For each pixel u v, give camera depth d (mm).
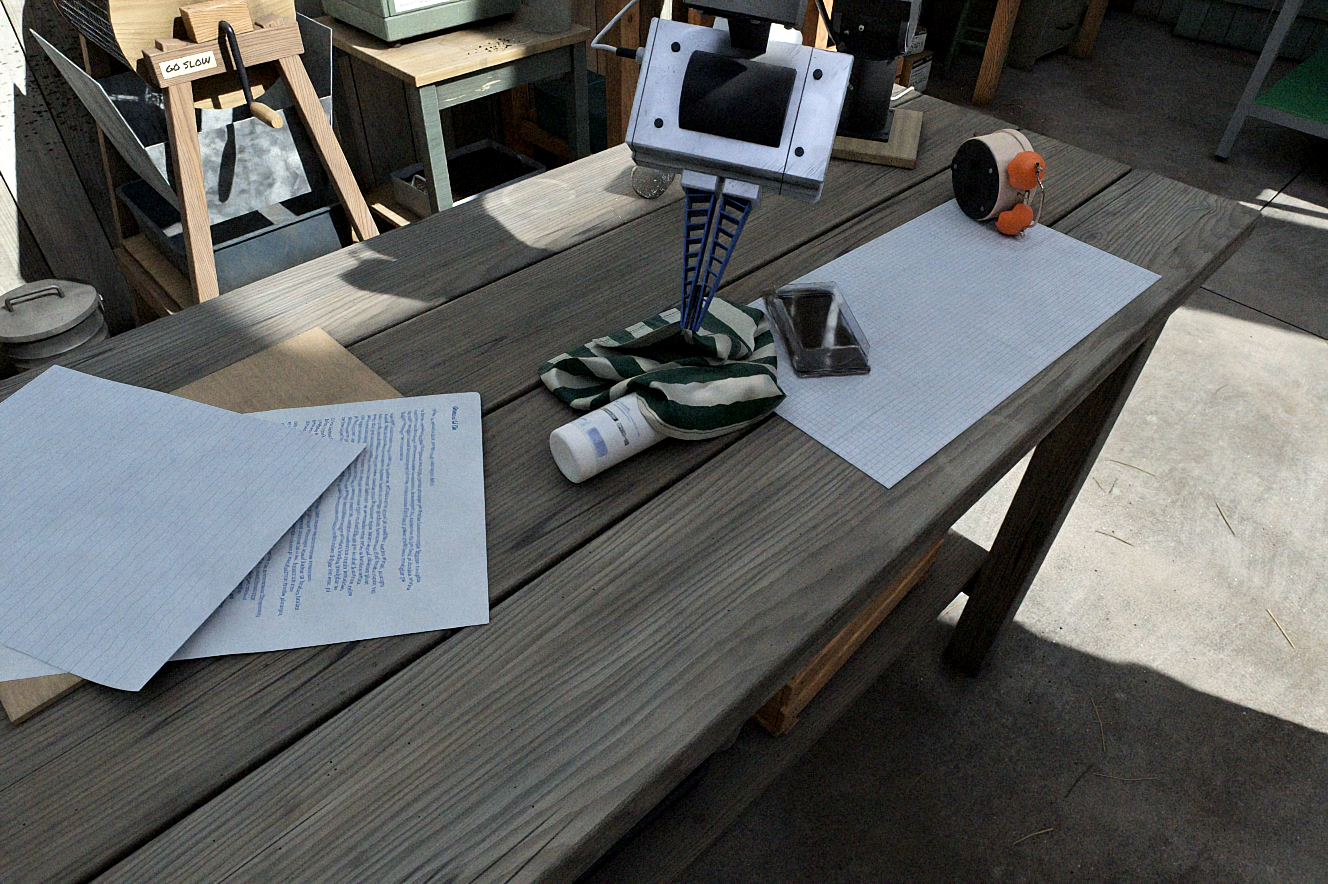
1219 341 2174
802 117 544
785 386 652
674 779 445
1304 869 1199
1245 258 2496
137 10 1350
